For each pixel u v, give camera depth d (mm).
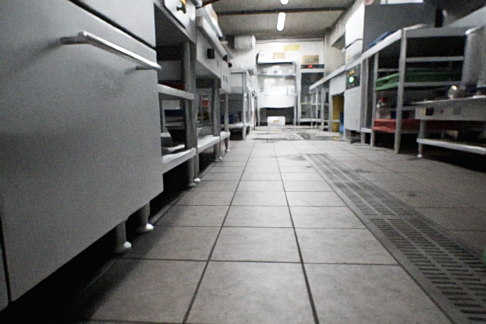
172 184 1410
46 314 491
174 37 1180
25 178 321
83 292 552
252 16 7058
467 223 862
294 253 691
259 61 8340
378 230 820
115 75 514
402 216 929
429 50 2736
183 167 1873
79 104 414
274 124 8302
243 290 548
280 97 8065
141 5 622
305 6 6451
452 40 2375
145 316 481
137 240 781
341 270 612
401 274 594
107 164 487
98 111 461
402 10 3010
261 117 8869
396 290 541
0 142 291
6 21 300
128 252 709
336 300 514
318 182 1404
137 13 603
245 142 3506
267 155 2361
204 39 1487
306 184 1368
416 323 456
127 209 557
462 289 545
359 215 941
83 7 441
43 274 347
